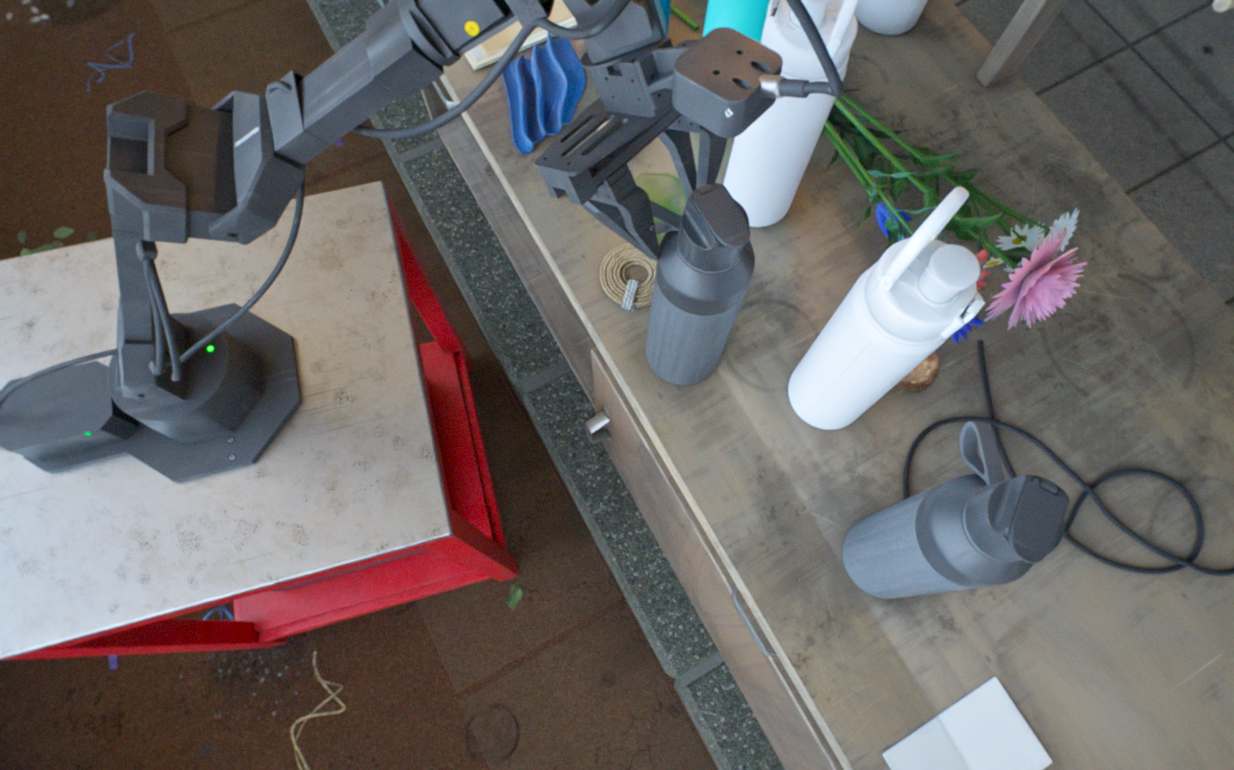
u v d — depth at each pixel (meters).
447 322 1.267
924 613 0.621
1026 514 0.400
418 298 1.162
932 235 0.407
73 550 0.760
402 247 1.017
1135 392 0.698
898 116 0.802
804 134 0.608
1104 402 0.693
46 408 0.757
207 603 0.771
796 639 0.610
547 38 0.806
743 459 0.662
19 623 0.734
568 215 0.745
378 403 0.826
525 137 0.763
